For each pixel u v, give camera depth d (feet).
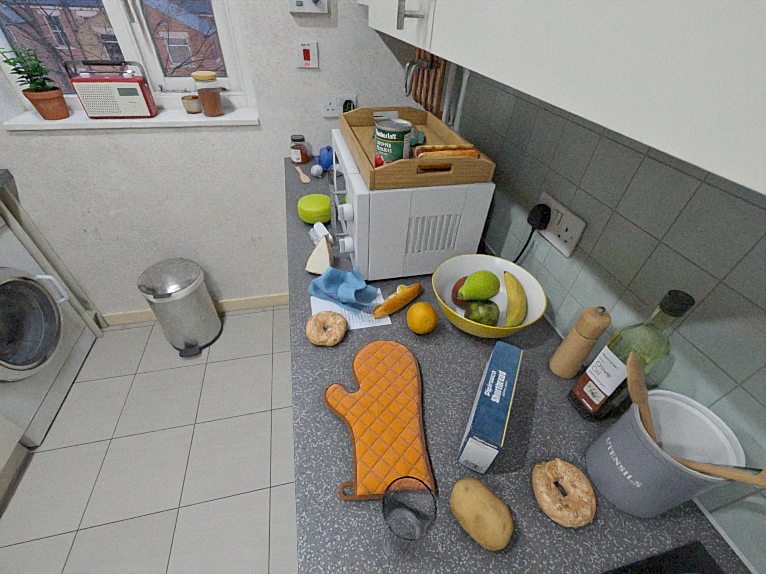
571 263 2.353
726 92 0.575
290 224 3.571
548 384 2.206
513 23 1.085
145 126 4.320
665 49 0.659
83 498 4.158
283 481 4.393
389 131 2.176
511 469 1.796
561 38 0.904
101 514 4.041
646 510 1.582
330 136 4.941
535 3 0.981
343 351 2.340
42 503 4.102
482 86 3.184
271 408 5.155
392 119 2.345
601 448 1.712
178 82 4.616
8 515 3.997
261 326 6.384
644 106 0.711
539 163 2.550
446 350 2.383
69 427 4.806
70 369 5.270
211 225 5.432
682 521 1.646
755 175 0.551
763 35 0.522
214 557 3.782
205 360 5.755
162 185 4.869
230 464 4.523
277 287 6.564
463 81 3.522
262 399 5.254
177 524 3.999
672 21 0.642
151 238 5.352
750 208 1.374
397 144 2.229
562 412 2.059
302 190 4.187
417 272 2.923
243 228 5.591
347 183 2.680
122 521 3.998
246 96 4.827
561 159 2.332
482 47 1.271
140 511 4.080
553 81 0.949
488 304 2.436
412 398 1.991
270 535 3.955
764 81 0.527
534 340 2.487
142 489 4.257
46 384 4.776
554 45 0.930
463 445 1.684
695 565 1.502
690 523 1.641
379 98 4.752
